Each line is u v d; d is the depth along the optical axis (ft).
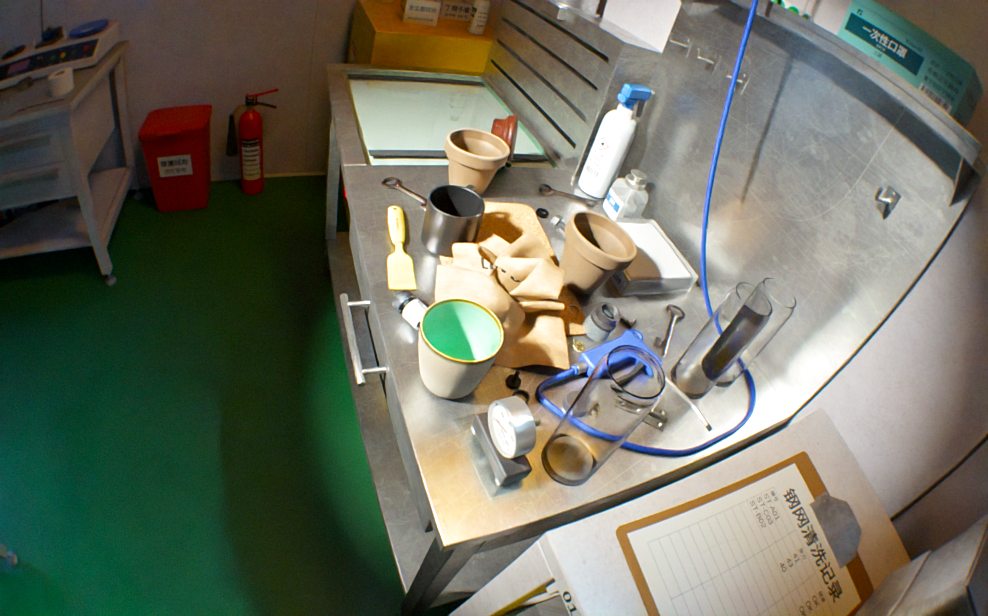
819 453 1.687
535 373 2.006
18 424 3.006
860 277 1.784
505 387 1.916
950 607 0.605
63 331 3.952
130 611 2.447
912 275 1.519
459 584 3.057
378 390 4.090
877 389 1.749
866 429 1.796
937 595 0.689
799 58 1.894
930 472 1.419
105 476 3.163
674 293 2.673
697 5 2.434
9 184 3.036
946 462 1.342
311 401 4.461
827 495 1.472
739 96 2.312
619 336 2.296
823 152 1.890
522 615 1.383
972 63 1.041
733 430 1.993
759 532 1.351
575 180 3.344
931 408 1.456
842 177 1.813
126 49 4.467
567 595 1.151
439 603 2.918
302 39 5.574
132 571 2.702
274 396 4.375
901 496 1.555
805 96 1.919
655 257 2.693
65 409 3.394
